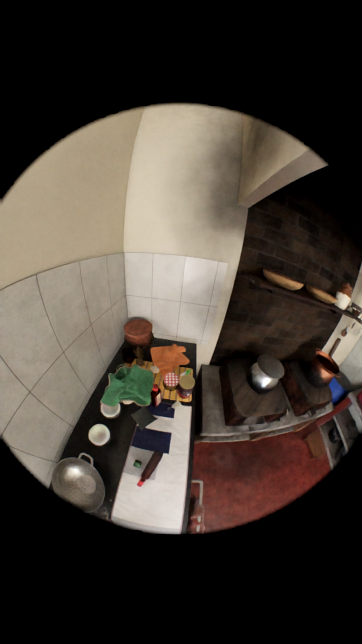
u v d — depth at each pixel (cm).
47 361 30.6
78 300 45.1
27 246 18.4
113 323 78.2
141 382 65.2
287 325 88.5
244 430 65.2
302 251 59.9
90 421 44.2
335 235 45.5
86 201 33.1
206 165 44.7
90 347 56.4
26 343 22.5
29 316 23.5
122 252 73.7
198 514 15.7
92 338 57.7
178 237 69.5
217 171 46.0
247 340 99.4
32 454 12.6
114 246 64.1
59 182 17.9
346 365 97.2
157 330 103.0
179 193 55.9
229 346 104.1
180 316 94.7
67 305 39.3
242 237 64.9
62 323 37.7
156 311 94.6
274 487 44.3
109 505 14.4
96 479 22.1
